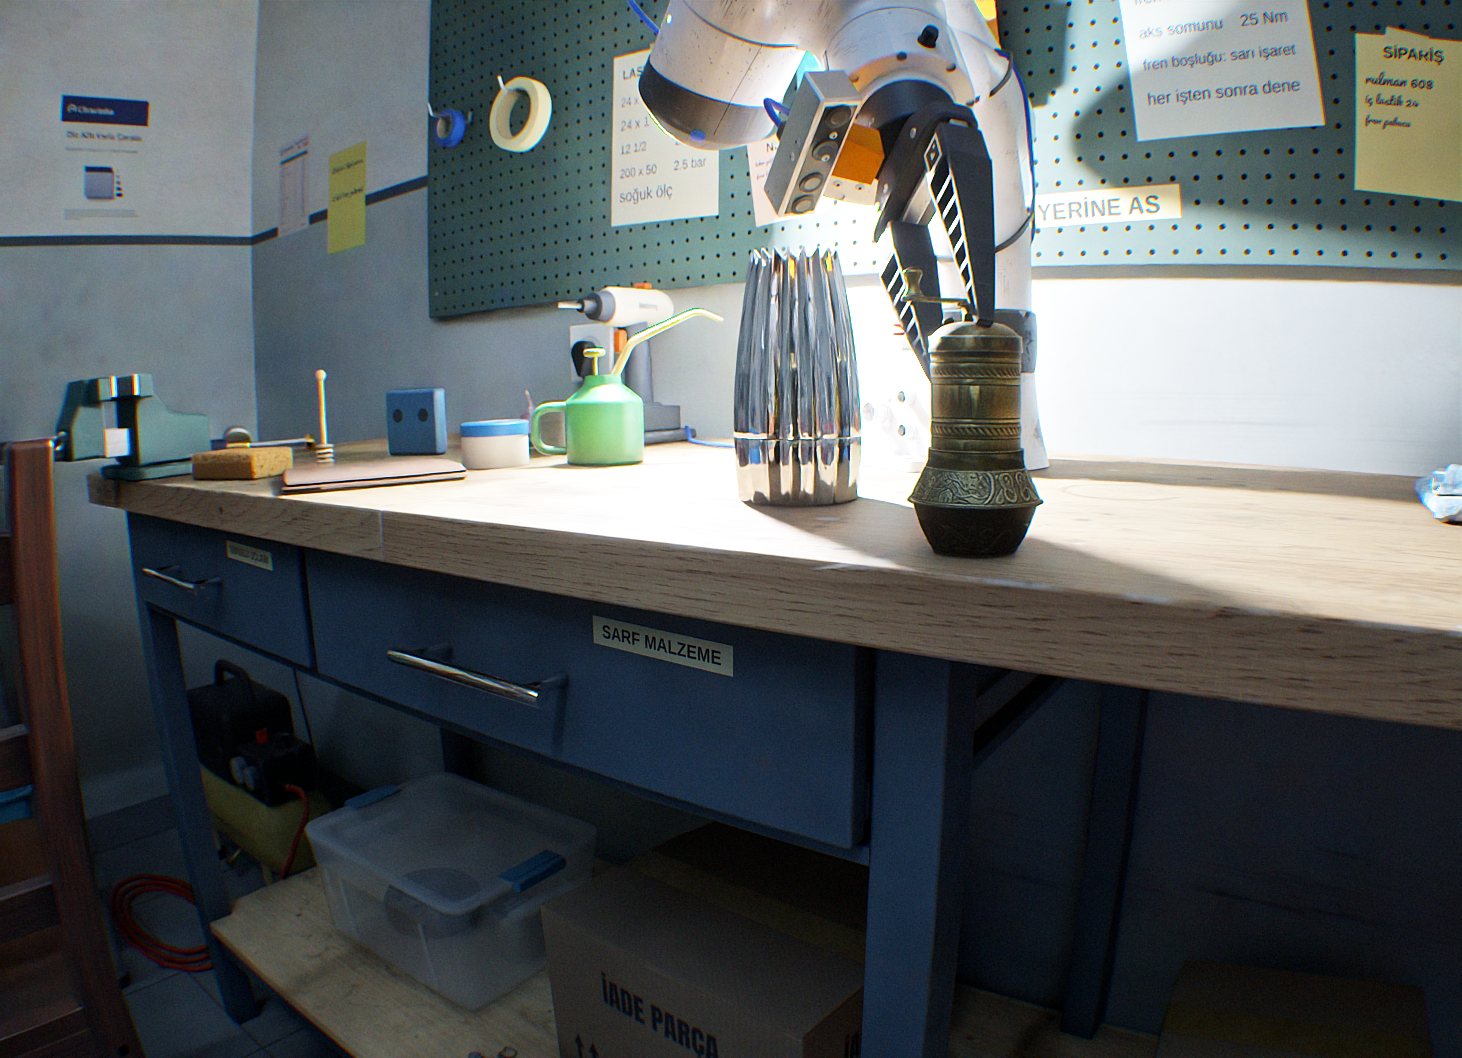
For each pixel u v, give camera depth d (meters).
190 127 1.837
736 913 0.973
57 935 0.781
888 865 0.521
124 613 1.847
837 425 0.636
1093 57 0.898
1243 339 0.884
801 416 0.627
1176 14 0.834
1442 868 0.813
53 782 0.636
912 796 0.505
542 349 1.473
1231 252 0.855
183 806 1.225
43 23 1.501
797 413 0.626
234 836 1.711
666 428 1.221
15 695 1.638
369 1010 1.095
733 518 0.593
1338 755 0.877
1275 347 0.865
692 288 1.285
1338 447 0.842
